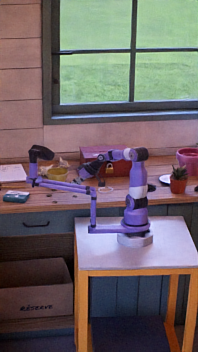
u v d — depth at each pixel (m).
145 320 3.349
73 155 3.701
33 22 3.354
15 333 3.550
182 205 3.317
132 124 3.679
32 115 3.565
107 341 3.184
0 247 3.856
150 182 3.429
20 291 3.514
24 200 3.183
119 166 3.461
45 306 3.590
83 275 2.806
